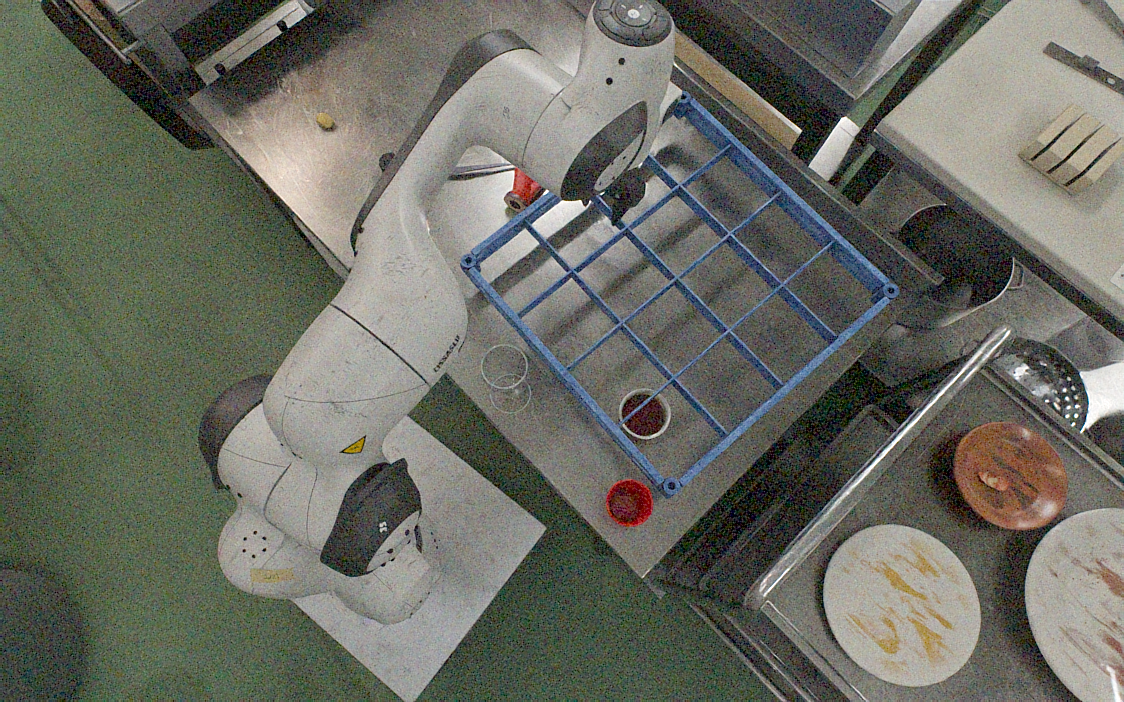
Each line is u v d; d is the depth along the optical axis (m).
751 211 1.190
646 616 1.684
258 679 1.645
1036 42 1.069
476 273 1.056
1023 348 1.542
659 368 1.038
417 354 0.523
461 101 0.590
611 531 1.041
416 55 1.279
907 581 0.881
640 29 0.553
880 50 1.044
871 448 1.267
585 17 1.303
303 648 1.664
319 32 1.292
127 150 2.042
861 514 0.912
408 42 1.287
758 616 0.829
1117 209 0.991
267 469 0.563
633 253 1.168
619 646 1.665
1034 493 0.905
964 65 1.058
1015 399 0.954
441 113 0.589
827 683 1.158
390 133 1.233
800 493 1.244
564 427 1.085
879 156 1.111
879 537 0.891
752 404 1.096
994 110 1.036
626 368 1.112
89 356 1.867
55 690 1.569
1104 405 1.576
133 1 1.087
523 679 1.645
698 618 1.683
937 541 0.886
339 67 1.271
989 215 1.008
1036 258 1.000
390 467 0.567
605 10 0.559
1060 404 1.526
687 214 1.189
